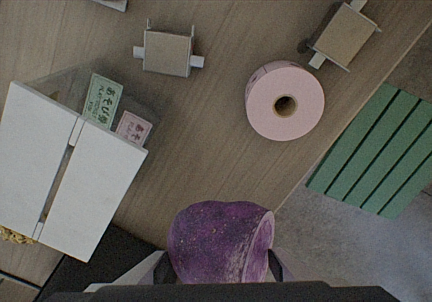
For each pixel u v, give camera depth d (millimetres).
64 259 364
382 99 607
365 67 323
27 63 344
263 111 313
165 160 395
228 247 147
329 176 703
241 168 394
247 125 364
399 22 299
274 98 305
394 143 652
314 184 716
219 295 58
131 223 453
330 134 363
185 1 303
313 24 305
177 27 315
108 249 408
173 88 348
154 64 306
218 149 383
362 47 313
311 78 293
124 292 60
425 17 295
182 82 344
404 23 299
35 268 520
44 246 491
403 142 649
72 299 84
